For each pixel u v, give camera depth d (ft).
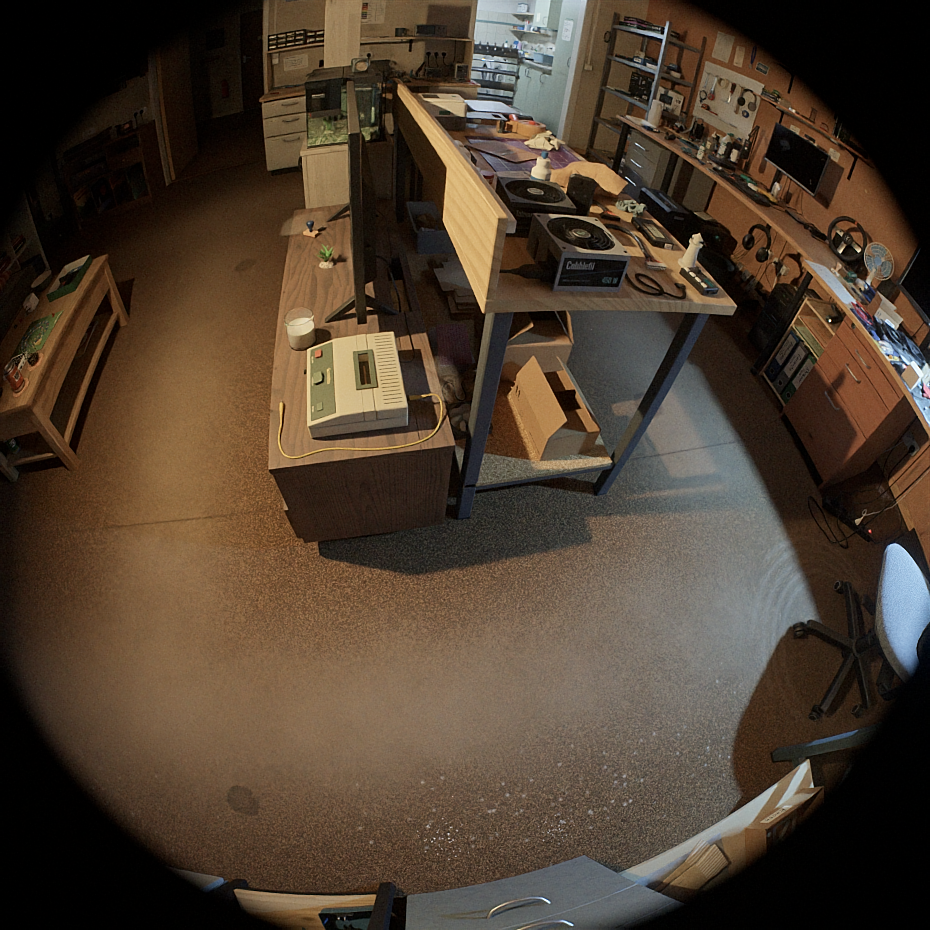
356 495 3.671
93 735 2.810
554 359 4.842
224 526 4.483
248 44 13.393
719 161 7.145
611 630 4.189
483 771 3.334
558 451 4.401
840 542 4.889
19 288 5.159
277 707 3.494
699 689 3.801
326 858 2.645
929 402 3.371
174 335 6.144
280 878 2.408
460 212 2.655
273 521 4.586
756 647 4.048
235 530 4.474
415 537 4.642
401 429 3.425
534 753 3.451
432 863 2.732
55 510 4.222
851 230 5.394
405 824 2.966
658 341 6.844
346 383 3.328
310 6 6.913
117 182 8.718
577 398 4.631
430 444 3.368
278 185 9.570
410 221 6.517
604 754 3.438
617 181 3.555
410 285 4.478
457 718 3.624
